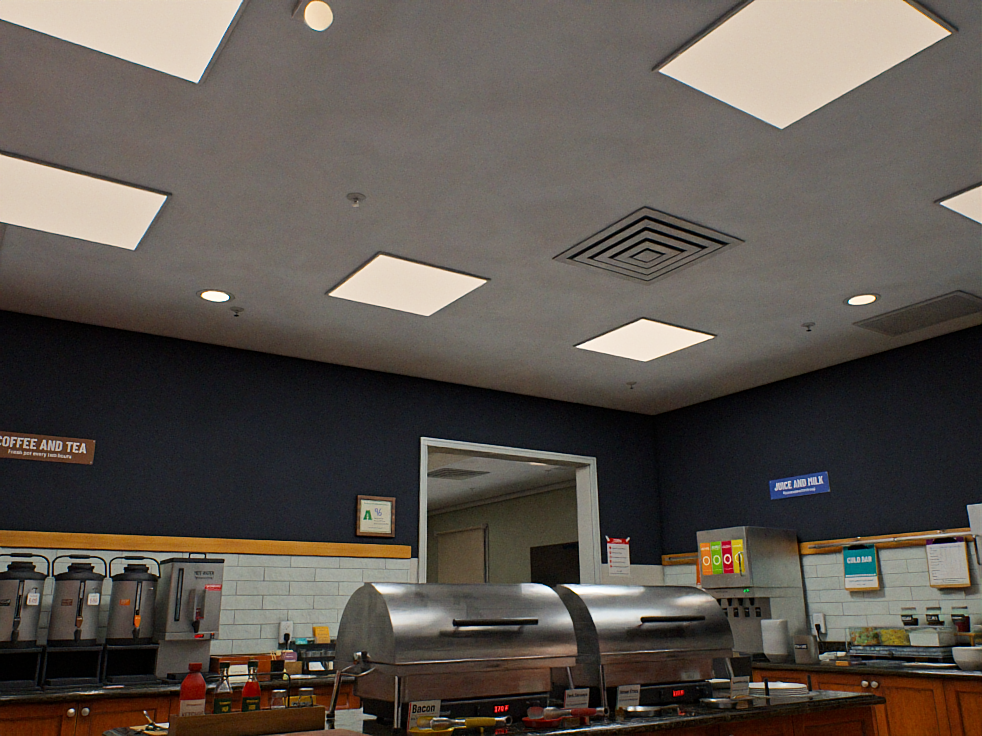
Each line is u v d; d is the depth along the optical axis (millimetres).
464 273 3943
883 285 4182
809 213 3414
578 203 3303
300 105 2647
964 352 4825
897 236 3636
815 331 4854
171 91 2567
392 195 3219
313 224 3447
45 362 4390
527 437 6064
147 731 2196
